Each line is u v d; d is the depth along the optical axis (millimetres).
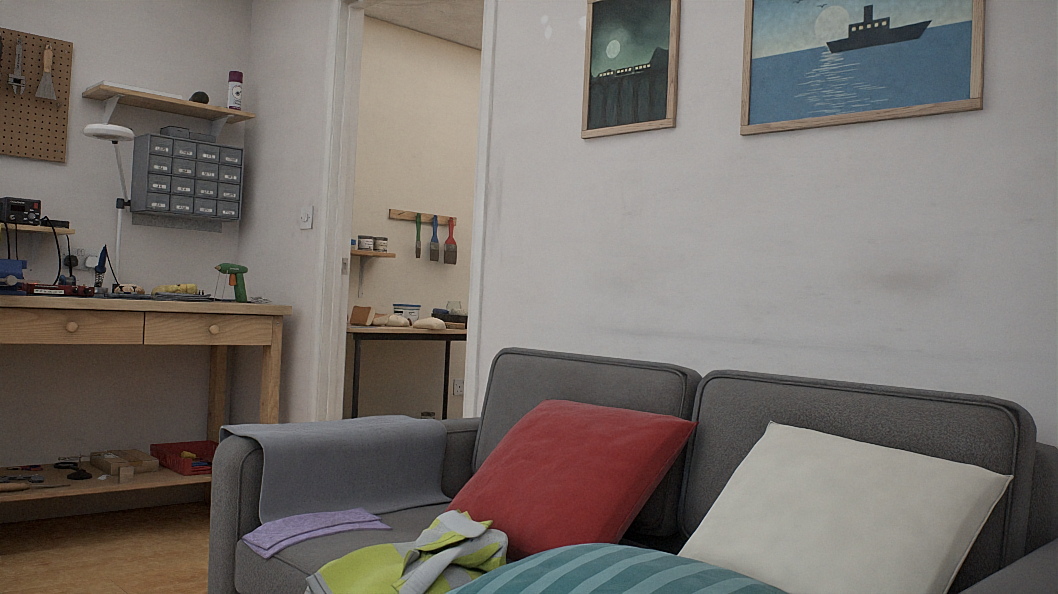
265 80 3665
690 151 2079
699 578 1165
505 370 2160
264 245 3606
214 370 3650
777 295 1897
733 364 1970
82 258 3333
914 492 1265
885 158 1733
